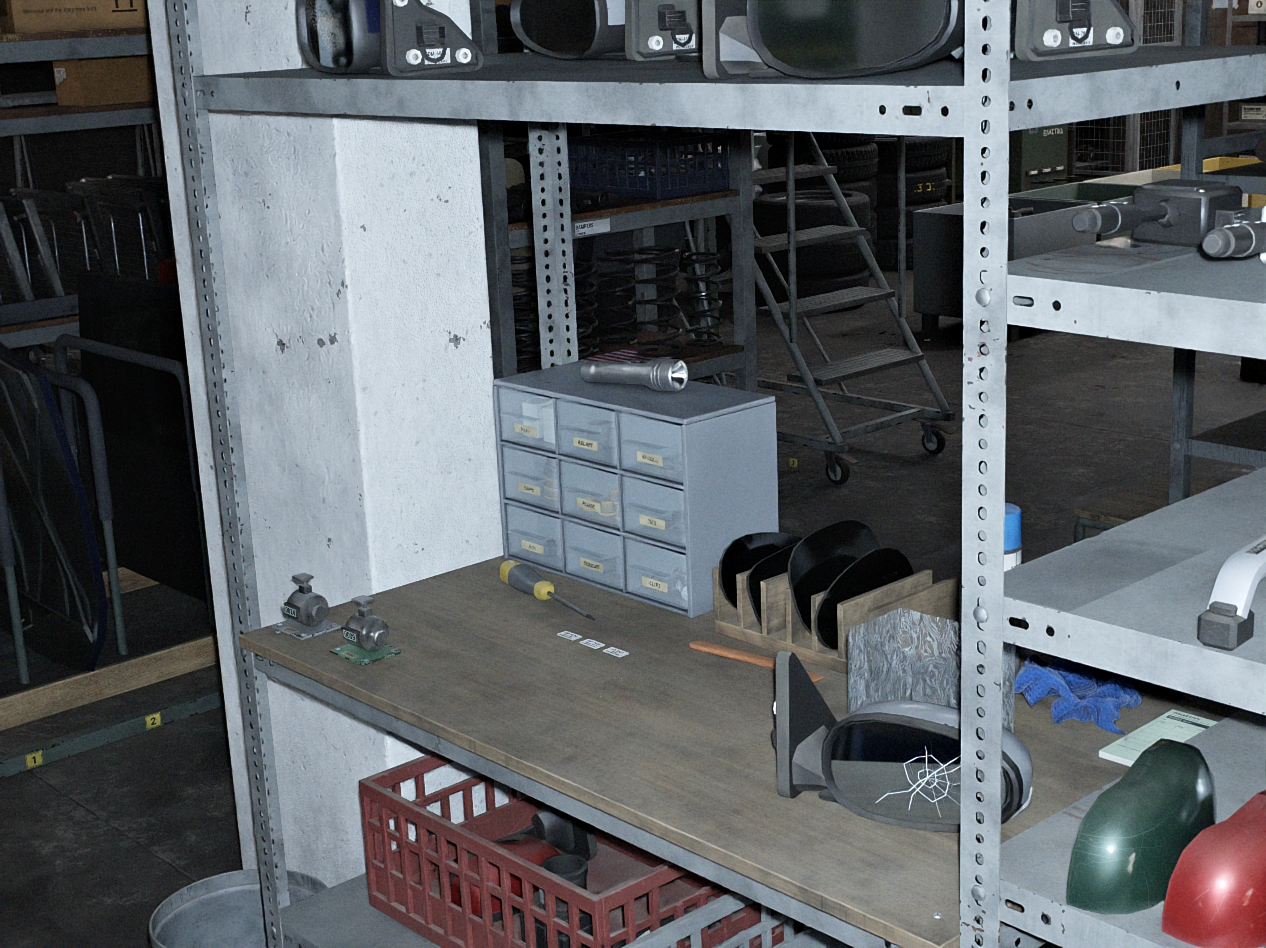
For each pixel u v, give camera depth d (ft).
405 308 8.508
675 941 6.980
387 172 8.312
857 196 31.137
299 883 9.431
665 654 7.353
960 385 25.207
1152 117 47.218
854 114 4.749
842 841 5.693
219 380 7.597
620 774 6.250
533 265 19.159
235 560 7.827
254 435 9.207
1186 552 5.002
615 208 16.748
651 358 17.740
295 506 9.048
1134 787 4.824
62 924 11.405
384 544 8.654
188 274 9.370
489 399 8.943
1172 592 4.689
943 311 28.757
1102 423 22.760
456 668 7.302
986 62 4.397
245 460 9.332
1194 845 4.603
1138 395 24.156
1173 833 4.791
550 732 6.630
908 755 5.693
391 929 8.149
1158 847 4.743
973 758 4.899
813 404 24.469
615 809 6.046
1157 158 48.783
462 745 6.666
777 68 5.070
